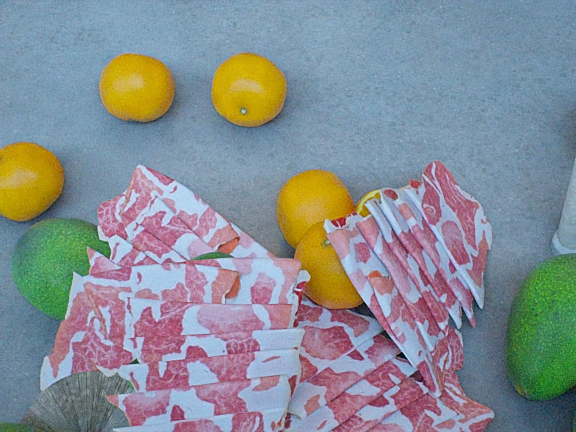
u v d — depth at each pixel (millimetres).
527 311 594
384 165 742
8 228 723
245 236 651
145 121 764
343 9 852
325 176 669
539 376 585
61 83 814
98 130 779
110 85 740
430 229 639
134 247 629
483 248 683
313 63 813
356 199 724
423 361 583
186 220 644
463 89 787
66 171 754
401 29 833
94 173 752
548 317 583
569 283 586
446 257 641
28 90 811
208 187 738
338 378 584
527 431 606
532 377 587
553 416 611
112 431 582
